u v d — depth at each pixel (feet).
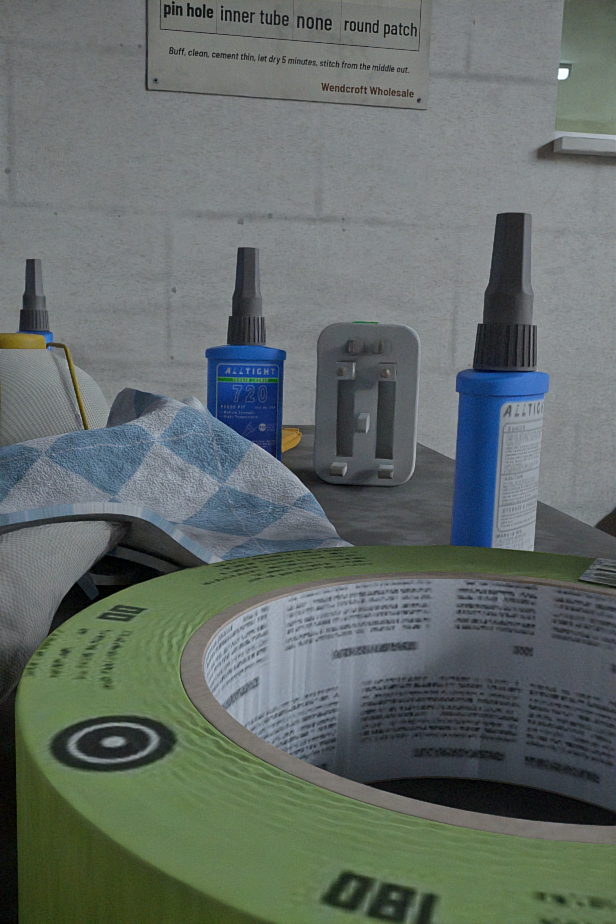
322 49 4.476
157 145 4.428
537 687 0.502
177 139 4.439
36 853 0.281
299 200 4.580
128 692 0.333
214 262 4.558
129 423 1.054
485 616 0.503
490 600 0.502
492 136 4.691
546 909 0.217
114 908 0.241
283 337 4.674
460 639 0.506
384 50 4.526
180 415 1.073
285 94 4.480
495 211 4.755
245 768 0.279
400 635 0.501
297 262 4.626
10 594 0.577
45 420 1.542
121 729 0.303
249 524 0.991
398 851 0.239
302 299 4.660
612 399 5.027
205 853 0.235
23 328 1.930
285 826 0.248
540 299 4.869
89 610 0.423
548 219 4.808
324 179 4.585
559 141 4.684
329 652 0.484
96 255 4.460
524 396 0.877
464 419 0.875
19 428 1.519
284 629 0.460
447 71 4.602
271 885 0.222
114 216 4.446
